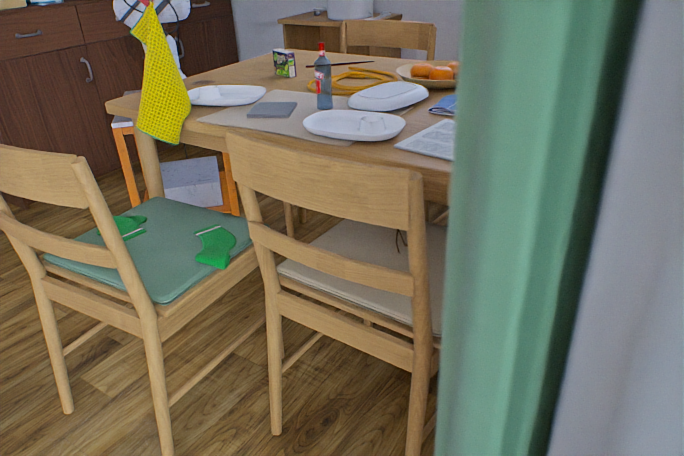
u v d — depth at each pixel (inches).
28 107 95.68
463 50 11.94
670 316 8.72
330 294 44.71
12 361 64.00
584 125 10.33
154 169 62.04
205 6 122.30
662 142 8.63
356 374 59.61
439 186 41.71
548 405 14.88
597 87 10.84
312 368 60.73
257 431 53.40
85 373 61.67
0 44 89.61
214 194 83.71
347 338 43.28
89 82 103.90
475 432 14.39
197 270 47.57
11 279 79.73
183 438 53.06
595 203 11.84
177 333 67.15
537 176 10.26
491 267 11.96
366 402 56.03
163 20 74.89
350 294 43.57
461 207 13.43
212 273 48.67
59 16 96.37
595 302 10.76
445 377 16.46
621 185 9.53
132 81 111.51
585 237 12.29
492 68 10.29
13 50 91.46
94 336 67.37
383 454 50.42
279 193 36.27
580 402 11.92
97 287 47.78
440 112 49.64
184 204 59.43
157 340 44.38
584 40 9.76
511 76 9.98
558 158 10.96
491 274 12.03
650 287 9.52
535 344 13.12
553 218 11.53
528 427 14.32
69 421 55.59
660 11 8.14
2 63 90.54
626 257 9.81
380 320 41.87
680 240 8.20
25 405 57.79
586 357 11.37
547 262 12.03
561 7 8.83
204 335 66.59
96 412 56.49
